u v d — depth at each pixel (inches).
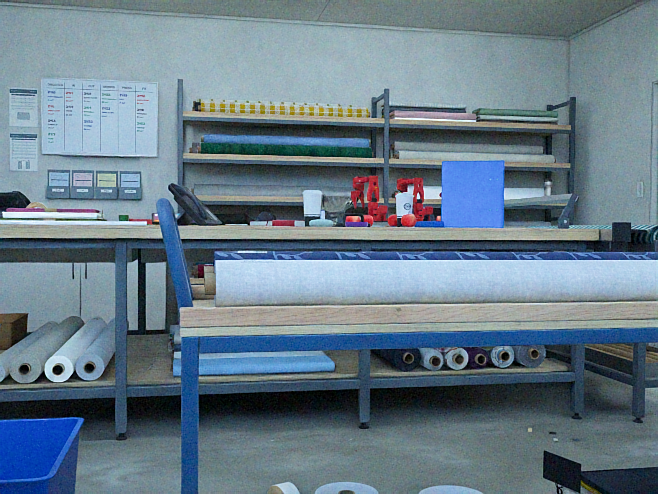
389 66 259.34
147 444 119.59
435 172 263.73
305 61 253.64
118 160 242.85
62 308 222.90
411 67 260.87
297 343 51.76
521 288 66.26
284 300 62.73
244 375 129.07
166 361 142.16
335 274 63.18
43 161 238.43
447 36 263.05
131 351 153.45
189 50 246.13
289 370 130.59
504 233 131.58
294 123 235.36
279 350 51.53
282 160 234.99
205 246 123.57
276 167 252.83
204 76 247.32
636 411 135.21
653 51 223.19
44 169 238.56
